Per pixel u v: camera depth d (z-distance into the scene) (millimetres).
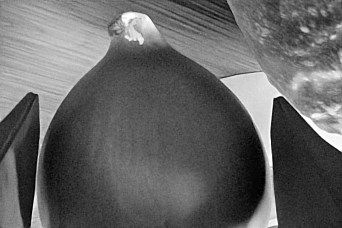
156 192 156
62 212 163
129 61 177
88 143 162
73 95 177
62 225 164
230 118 170
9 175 145
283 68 192
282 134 166
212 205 159
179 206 156
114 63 178
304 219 148
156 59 178
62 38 259
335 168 139
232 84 301
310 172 143
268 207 178
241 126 172
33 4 238
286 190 163
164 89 167
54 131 173
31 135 166
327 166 140
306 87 191
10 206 147
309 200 144
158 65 175
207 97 170
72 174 162
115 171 157
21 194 157
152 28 188
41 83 287
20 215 157
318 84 186
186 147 159
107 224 157
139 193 156
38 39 258
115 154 158
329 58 175
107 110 165
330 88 185
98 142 161
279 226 170
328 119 204
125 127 161
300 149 150
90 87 173
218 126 166
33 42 259
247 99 296
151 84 168
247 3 179
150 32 186
